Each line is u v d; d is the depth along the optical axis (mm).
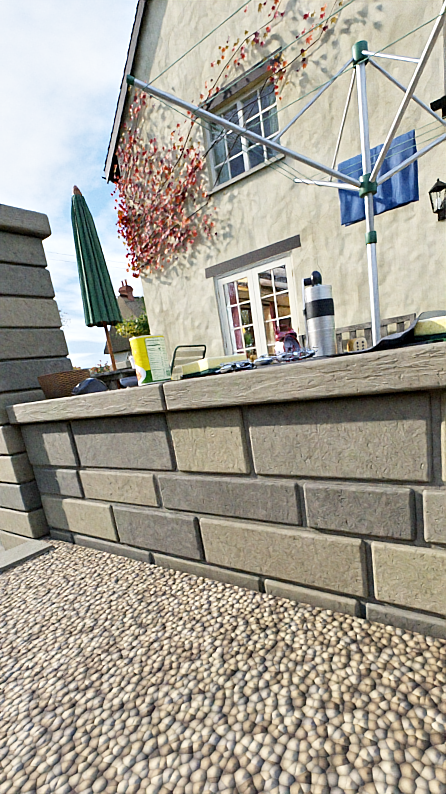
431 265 4388
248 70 4934
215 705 571
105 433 1039
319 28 4315
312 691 570
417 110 4087
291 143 4882
